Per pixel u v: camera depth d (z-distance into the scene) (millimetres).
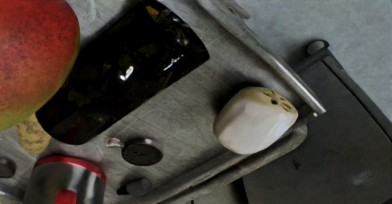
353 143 776
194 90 304
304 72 1108
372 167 685
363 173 695
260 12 1125
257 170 983
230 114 279
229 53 276
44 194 302
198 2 215
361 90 860
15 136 328
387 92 1525
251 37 242
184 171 406
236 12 604
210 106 323
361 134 772
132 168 391
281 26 1178
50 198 299
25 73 151
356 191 678
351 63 1349
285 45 1249
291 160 907
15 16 138
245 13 585
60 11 164
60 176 330
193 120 335
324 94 970
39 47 152
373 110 786
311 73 1077
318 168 814
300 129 368
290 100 328
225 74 294
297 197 803
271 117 258
